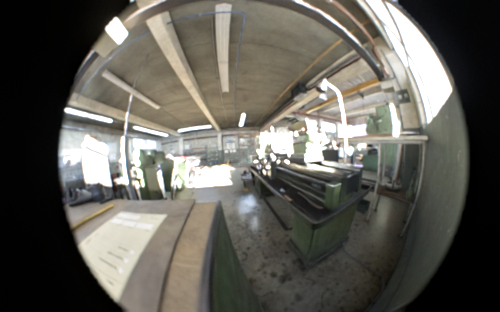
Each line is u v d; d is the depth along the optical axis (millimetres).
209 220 129
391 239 355
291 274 523
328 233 564
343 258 516
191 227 105
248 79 2786
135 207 99
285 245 890
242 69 2250
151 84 1412
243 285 128
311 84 2797
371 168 2819
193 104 3686
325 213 553
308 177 717
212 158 9201
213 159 8965
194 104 3714
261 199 2127
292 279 470
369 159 2901
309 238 605
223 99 3928
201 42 1002
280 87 3399
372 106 7092
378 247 395
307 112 10477
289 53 1672
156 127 4208
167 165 2349
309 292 311
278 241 965
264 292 371
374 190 840
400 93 530
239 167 6808
